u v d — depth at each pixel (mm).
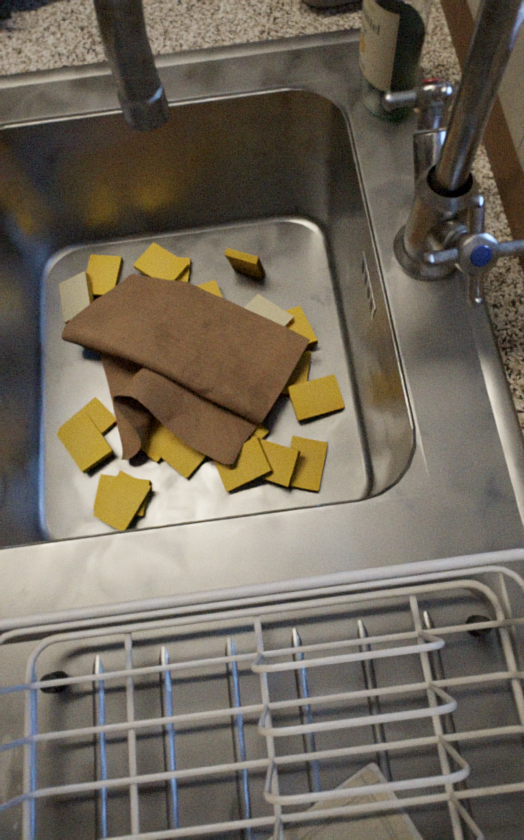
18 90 597
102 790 396
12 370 623
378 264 516
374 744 378
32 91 596
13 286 654
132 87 320
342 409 654
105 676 397
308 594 359
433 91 430
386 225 526
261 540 441
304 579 314
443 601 428
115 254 733
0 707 418
